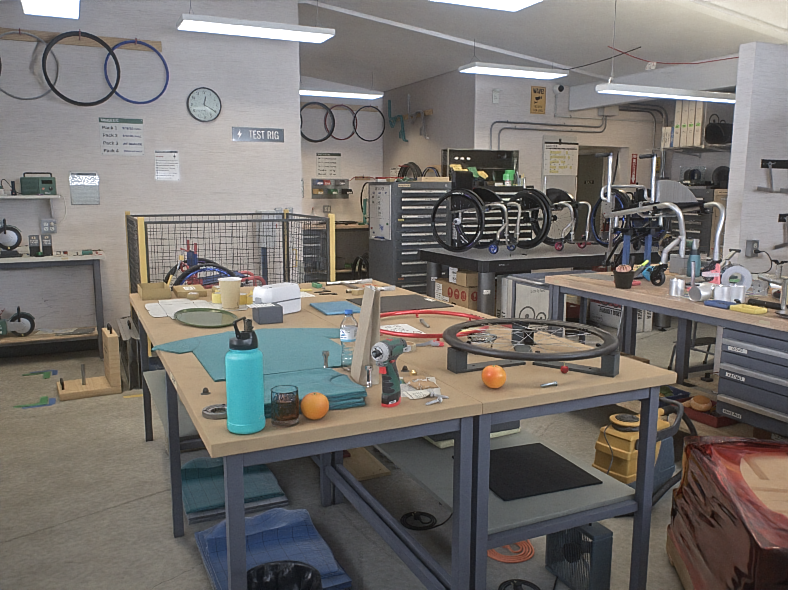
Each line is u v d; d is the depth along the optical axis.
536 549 2.757
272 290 3.125
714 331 6.954
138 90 5.965
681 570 2.493
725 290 3.282
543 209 6.657
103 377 5.038
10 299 5.781
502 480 2.405
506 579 2.546
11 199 5.677
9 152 5.621
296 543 2.653
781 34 5.866
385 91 10.615
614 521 2.990
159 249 6.234
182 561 2.663
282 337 2.697
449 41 7.255
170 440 2.774
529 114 8.686
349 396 1.857
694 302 3.329
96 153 5.897
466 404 1.883
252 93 6.383
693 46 6.606
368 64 8.926
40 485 3.338
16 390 4.893
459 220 6.473
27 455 3.711
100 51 5.795
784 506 2.056
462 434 1.922
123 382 5.099
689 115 8.680
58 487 3.317
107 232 6.027
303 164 10.334
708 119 8.568
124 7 5.824
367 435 1.799
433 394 1.940
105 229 6.016
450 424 1.906
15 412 4.417
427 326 2.905
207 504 3.033
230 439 1.618
